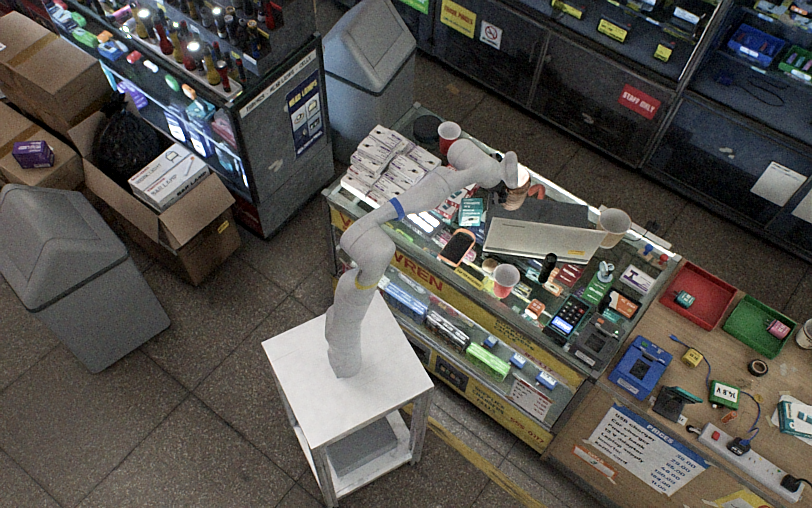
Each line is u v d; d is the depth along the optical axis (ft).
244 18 8.418
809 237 10.534
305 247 10.948
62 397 9.637
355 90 10.091
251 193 9.766
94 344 9.253
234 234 10.600
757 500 6.544
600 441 7.797
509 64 11.775
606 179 11.770
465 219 7.571
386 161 7.606
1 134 9.440
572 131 11.916
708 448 6.485
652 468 7.444
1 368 9.835
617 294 7.254
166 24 8.852
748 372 6.876
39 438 9.353
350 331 5.790
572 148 12.102
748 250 11.102
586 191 11.634
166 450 9.291
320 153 10.648
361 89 9.965
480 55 12.067
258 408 9.599
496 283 6.995
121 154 9.194
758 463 6.332
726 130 10.184
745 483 6.384
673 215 11.418
